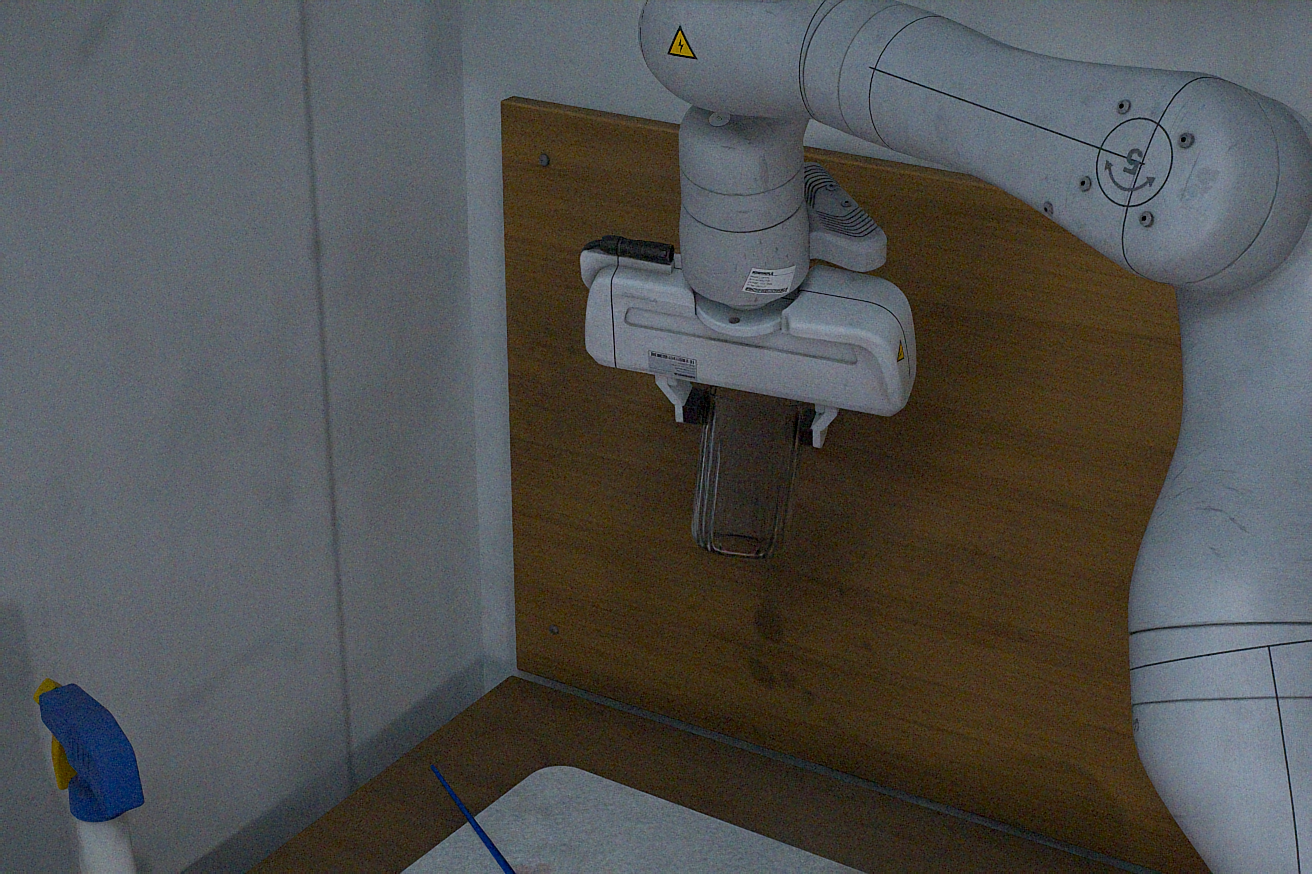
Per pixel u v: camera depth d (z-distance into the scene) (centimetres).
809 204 133.7
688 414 142.4
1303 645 92.6
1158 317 148.7
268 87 155.7
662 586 179.3
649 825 169.2
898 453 163.2
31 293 140.7
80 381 146.2
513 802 172.0
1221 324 101.1
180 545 158.2
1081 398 153.9
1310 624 93.0
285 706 172.7
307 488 169.3
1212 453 97.5
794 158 125.6
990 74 103.2
